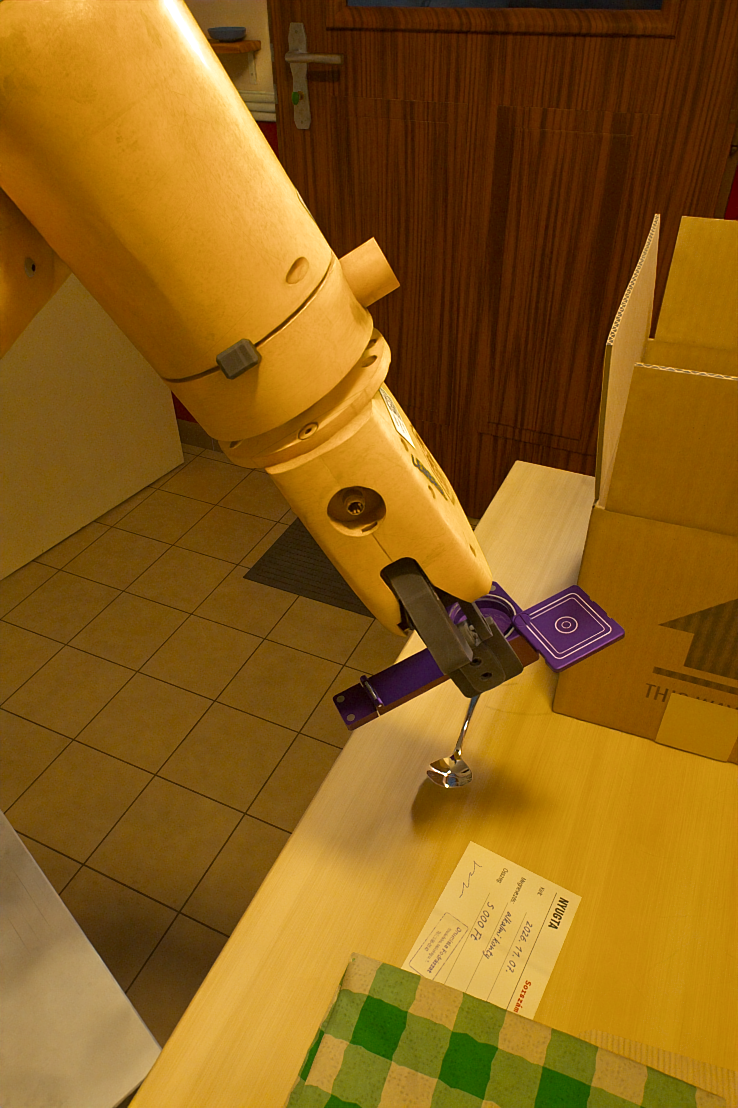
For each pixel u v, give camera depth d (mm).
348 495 280
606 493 533
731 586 462
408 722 579
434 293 1765
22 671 1690
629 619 505
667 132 1404
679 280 626
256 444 284
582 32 1365
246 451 285
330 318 256
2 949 636
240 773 1475
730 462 413
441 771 538
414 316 1820
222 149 220
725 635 484
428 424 1984
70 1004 603
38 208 221
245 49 1606
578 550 736
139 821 1398
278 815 1403
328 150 1689
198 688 1644
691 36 1312
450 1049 403
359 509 282
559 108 1456
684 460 423
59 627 1797
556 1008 423
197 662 1703
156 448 2223
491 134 1531
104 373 1978
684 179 1435
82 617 1823
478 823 512
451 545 294
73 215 218
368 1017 411
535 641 372
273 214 236
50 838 1374
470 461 1994
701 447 414
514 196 1572
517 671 375
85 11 192
